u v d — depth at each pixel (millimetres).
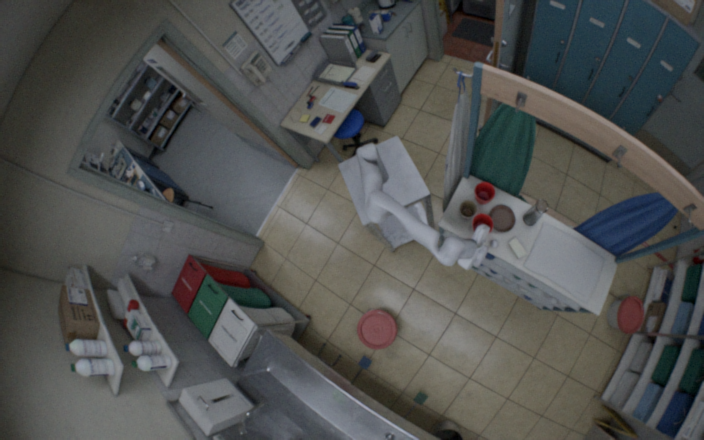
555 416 1551
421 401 1859
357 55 2145
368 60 2127
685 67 514
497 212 1286
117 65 904
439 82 2717
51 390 473
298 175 2942
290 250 2736
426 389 2006
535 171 2168
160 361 1074
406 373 2096
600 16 826
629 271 1629
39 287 819
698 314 682
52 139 746
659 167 421
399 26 2036
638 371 1161
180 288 1910
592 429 1330
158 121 4023
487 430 1729
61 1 297
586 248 1078
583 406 1474
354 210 2626
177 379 1243
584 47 1139
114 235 1363
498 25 1126
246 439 1130
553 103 582
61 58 572
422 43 2517
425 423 1916
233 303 1706
